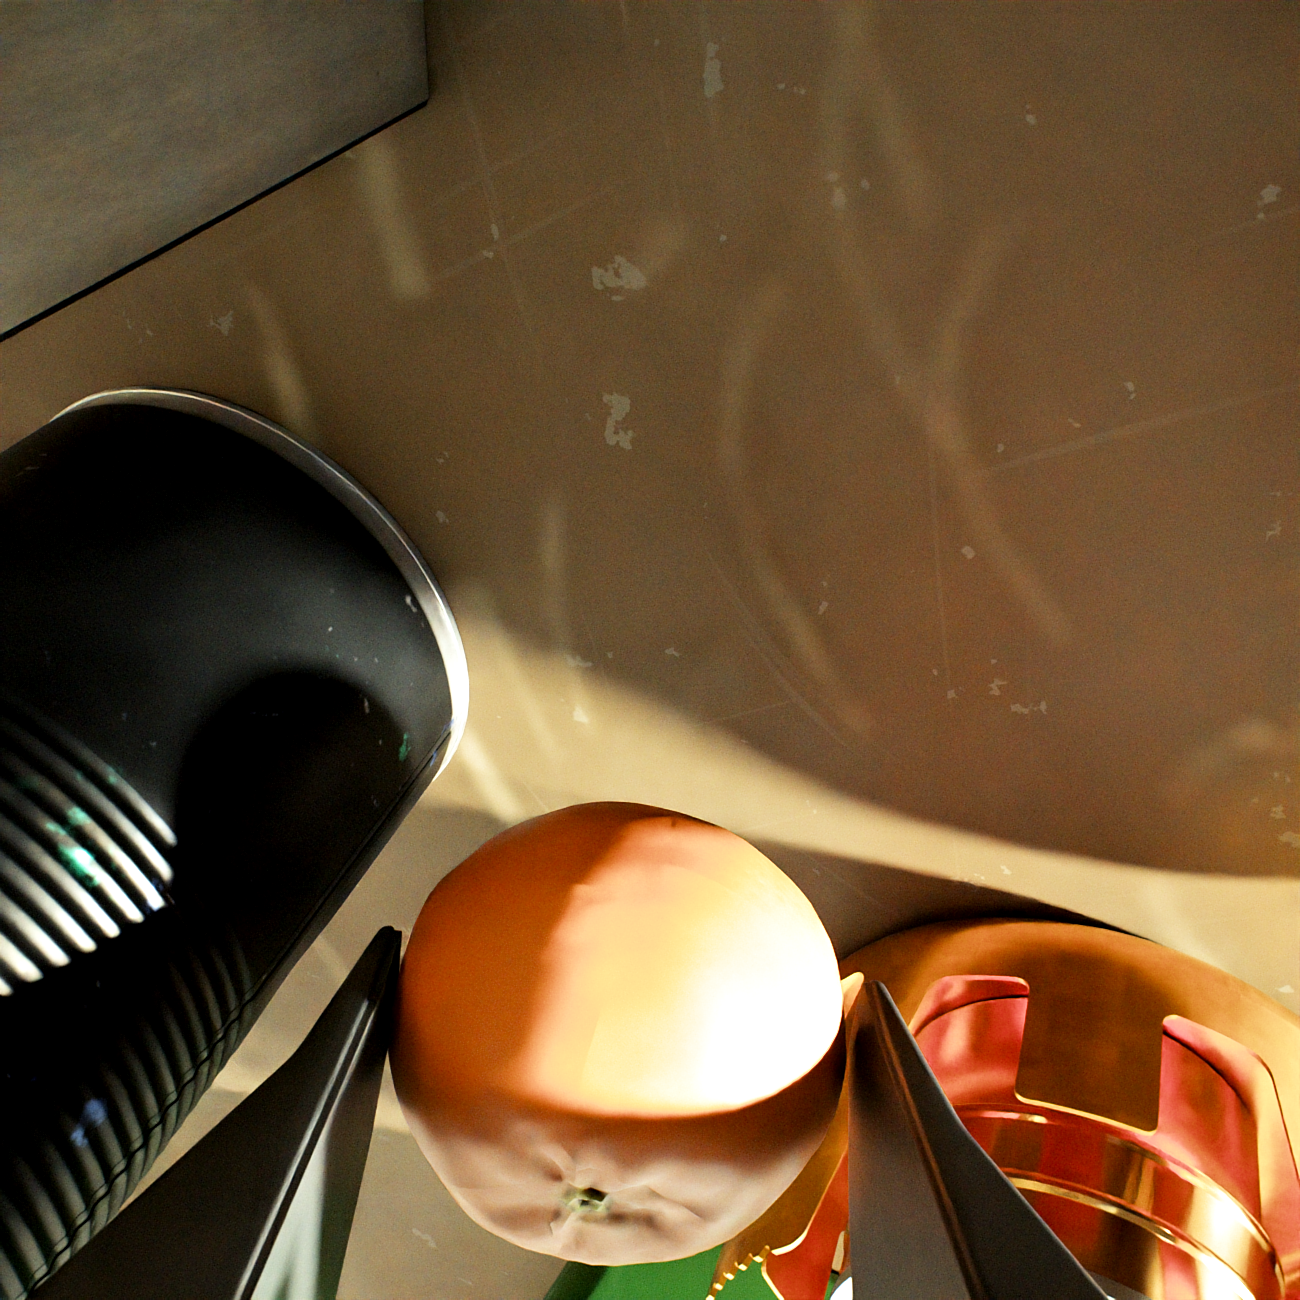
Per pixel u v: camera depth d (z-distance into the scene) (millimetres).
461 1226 382
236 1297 122
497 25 174
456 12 175
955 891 235
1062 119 156
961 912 237
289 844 201
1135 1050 202
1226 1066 234
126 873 174
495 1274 392
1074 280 166
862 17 158
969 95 158
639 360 195
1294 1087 205
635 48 169
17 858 164
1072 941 220
